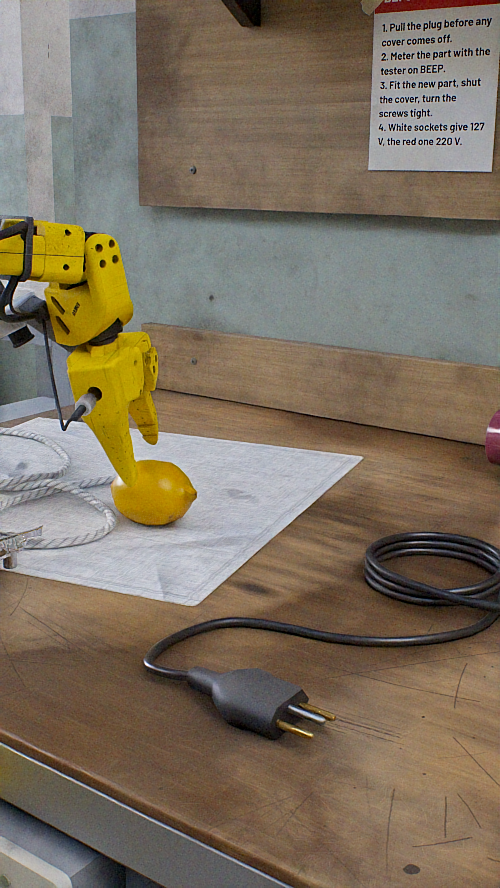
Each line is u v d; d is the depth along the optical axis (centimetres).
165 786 42.2
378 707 48.6
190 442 94.4
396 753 44.7
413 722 47.3
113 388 63.6
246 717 45.5
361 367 100.5
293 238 104.1
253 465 87.4
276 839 38.9
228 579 63.5
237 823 39.8
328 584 62.9
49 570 64.3
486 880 36.7
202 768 43.5
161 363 116.1
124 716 47.5
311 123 97.9
